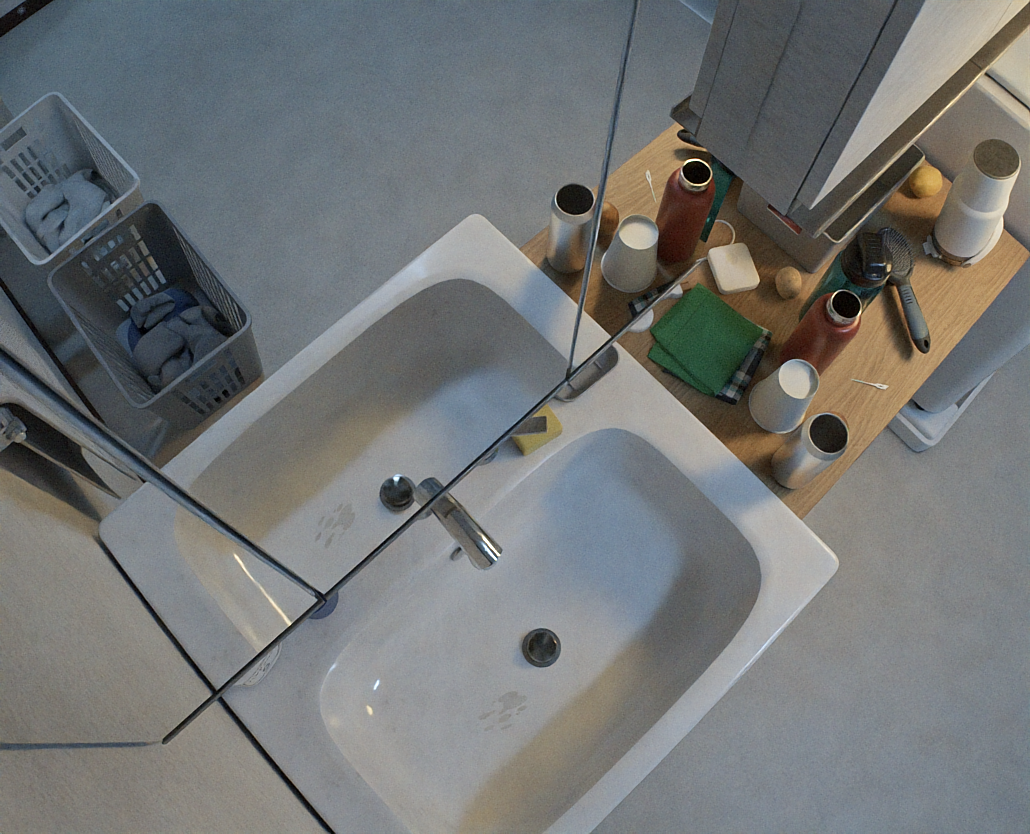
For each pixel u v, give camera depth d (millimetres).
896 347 1361
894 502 2101
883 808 1856
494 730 1265
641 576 1344
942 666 1966
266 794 987
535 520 1360
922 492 2111
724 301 1381
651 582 1340
